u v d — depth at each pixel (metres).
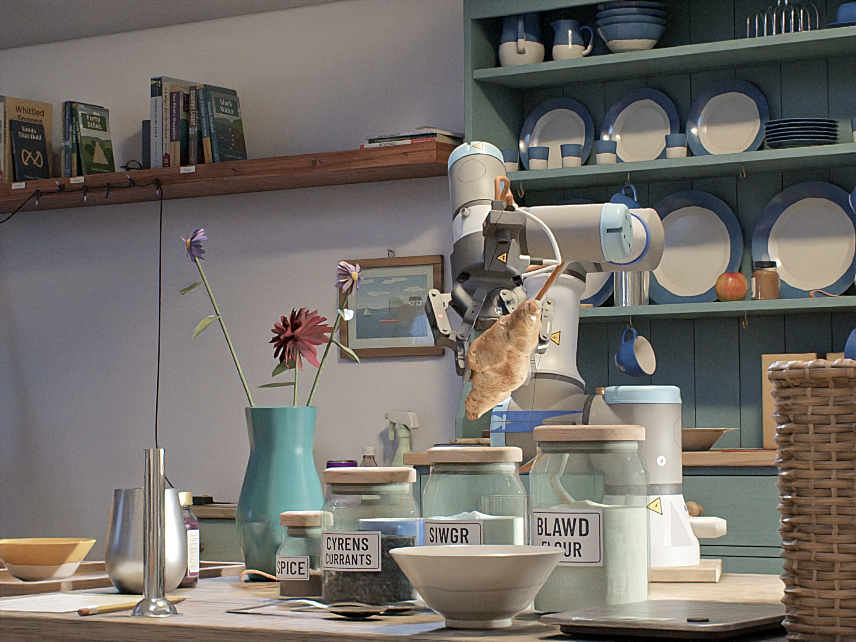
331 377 5.384
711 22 4.813
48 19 5.850
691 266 4.799
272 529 2.490
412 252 5.265
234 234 5.570
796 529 1.674
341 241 5.383
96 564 2.745
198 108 5.374
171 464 5.656
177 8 5.640
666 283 4.824
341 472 2.129
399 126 5.301
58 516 5.866
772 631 1.834
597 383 4.936
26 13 5.850
